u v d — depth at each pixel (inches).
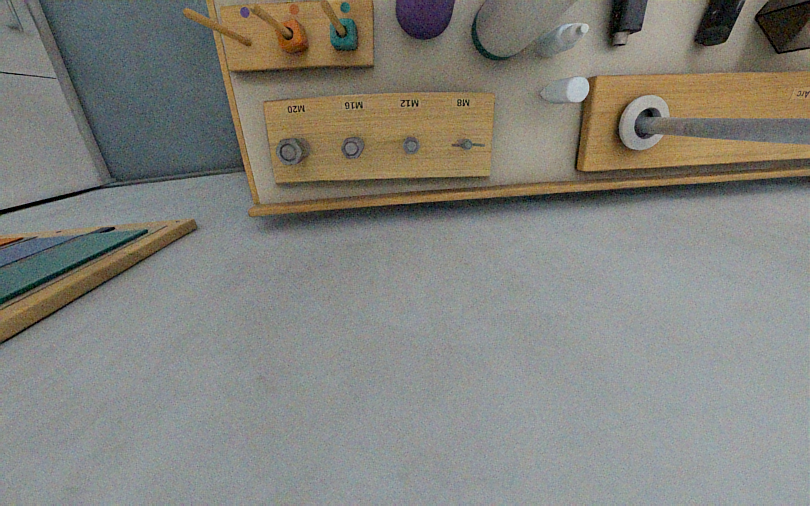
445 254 11.45
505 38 10.43
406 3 10.21
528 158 14.93
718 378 4.98
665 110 12.34
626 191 17.29
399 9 11.35
